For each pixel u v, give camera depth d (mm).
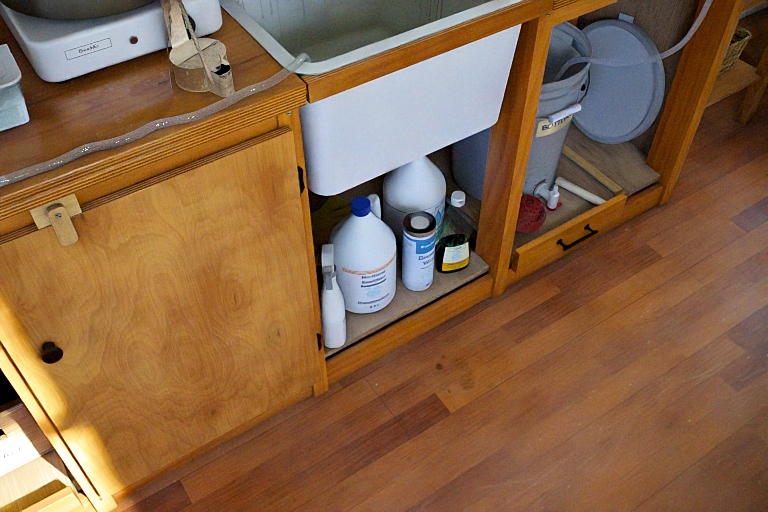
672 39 1917
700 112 1924
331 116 1201
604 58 2092
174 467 1589
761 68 2266
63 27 1048
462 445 1635
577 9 1385
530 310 1893
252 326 1391
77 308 1121
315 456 1618
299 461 1610
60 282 1072
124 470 1445
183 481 1580
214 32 1185
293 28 1617
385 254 1643
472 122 1435
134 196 1051
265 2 1543
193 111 1043
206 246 1193
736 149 2328
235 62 1127
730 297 1920
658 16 1924
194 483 1577
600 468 1597
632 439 1644
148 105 1053
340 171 1307
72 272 1073
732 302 1909
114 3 1035
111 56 1085
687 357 1793
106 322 1173
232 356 1413
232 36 1177
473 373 1763
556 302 1910
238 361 1434
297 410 1696
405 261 1750
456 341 1827
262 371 1501
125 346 1231
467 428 1664
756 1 1958
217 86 1055
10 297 1039
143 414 1370
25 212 994
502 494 1558
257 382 1516
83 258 1069
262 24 1568
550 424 1670
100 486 1434
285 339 1477
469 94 1370
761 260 2008
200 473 1592
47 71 1051
